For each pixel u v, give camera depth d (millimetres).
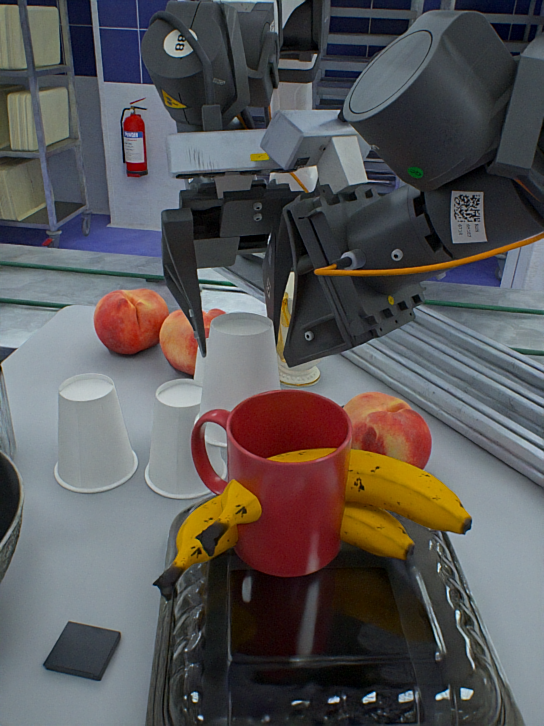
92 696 410
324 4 694
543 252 2856
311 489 379
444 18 284
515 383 773
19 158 4176
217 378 483
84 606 471
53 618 461
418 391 731
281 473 371
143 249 4322
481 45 285
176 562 387
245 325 501
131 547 524
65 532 536
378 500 409
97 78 4555
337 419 422
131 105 4197
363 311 374
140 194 4615
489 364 801
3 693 409
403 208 351
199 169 403
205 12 433
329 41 3530
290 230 400
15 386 737
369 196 417
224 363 476
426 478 401
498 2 3975
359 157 398
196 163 402
